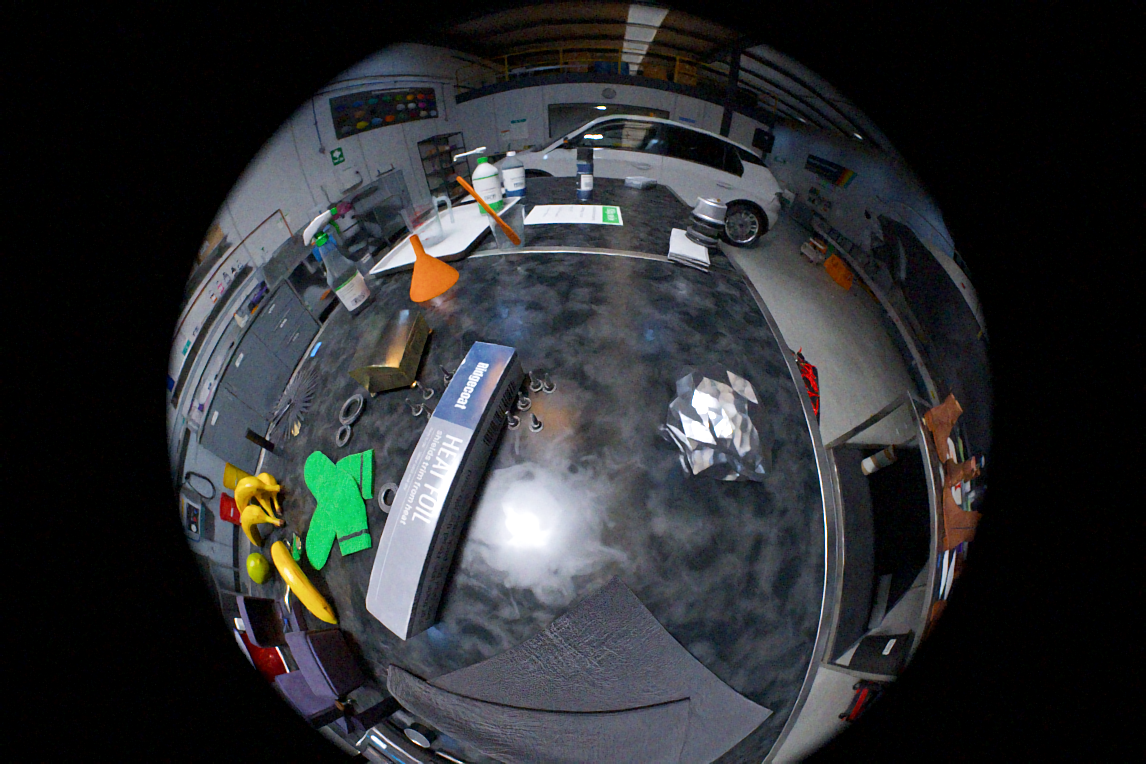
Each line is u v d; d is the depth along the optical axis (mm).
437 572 171
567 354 318
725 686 114
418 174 2571
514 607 179
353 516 200
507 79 1661
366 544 187
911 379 1528
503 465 248
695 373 253
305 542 171
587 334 336
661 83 1646
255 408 842
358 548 183
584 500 232
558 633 164
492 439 250
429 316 369
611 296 381
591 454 254
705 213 392
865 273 2144
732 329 353
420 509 172
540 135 3250
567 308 364
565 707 119
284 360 1172
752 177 1483
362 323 381
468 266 449
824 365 1421
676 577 192
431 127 2014
